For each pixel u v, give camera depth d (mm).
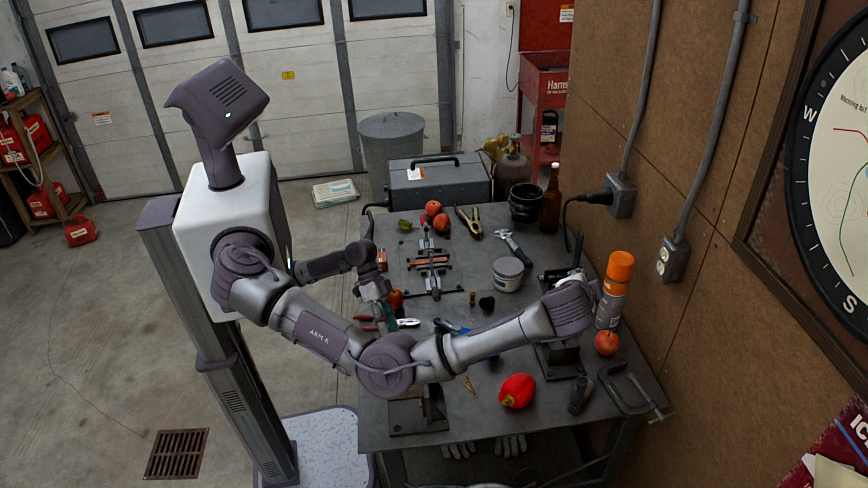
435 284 1426
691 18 911
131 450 1929
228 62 903
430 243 1657
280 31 3212
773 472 773
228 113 831
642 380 1158
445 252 1596
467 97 3715
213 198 936
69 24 2939
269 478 1519
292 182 3885
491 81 3658
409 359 763
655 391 1127
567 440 1719
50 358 2373
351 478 1576
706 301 984
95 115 3360
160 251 966
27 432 1974
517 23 3412
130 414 2088
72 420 2046
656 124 1117
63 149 3430
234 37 3190
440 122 3758
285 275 860
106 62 3147
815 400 675
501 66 3595
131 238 3329
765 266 766
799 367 713
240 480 1830
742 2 731
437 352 757
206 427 2038
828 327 638
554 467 1631
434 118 3735
